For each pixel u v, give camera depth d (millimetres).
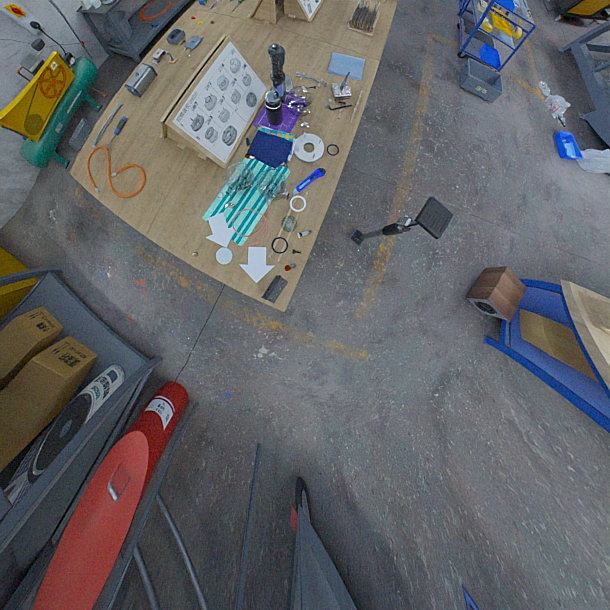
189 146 1082
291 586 948
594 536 1042
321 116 1168
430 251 1633
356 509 993
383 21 1450
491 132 2029
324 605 873
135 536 772
